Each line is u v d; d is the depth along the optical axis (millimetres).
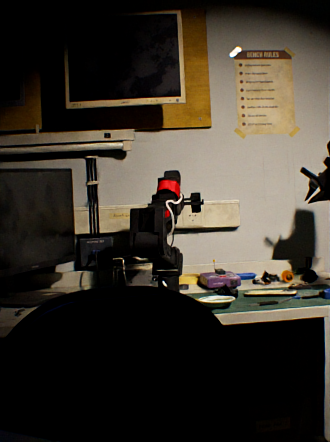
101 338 994
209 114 2476
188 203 2189
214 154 2500
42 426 993
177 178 2085
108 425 1022
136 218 1800
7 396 974
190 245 2504
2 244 1970
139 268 2291
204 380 1059
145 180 2482
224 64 2493
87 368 998
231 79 2497
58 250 2247
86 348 991
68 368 990
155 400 1038
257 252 2526
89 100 2294
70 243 2318
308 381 2562
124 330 1002
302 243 2540
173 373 1041
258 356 2541
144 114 2456
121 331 1001
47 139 2378
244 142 2509
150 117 2458
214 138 2498
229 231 2515
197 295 2105
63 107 2430
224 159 2504
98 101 2295
